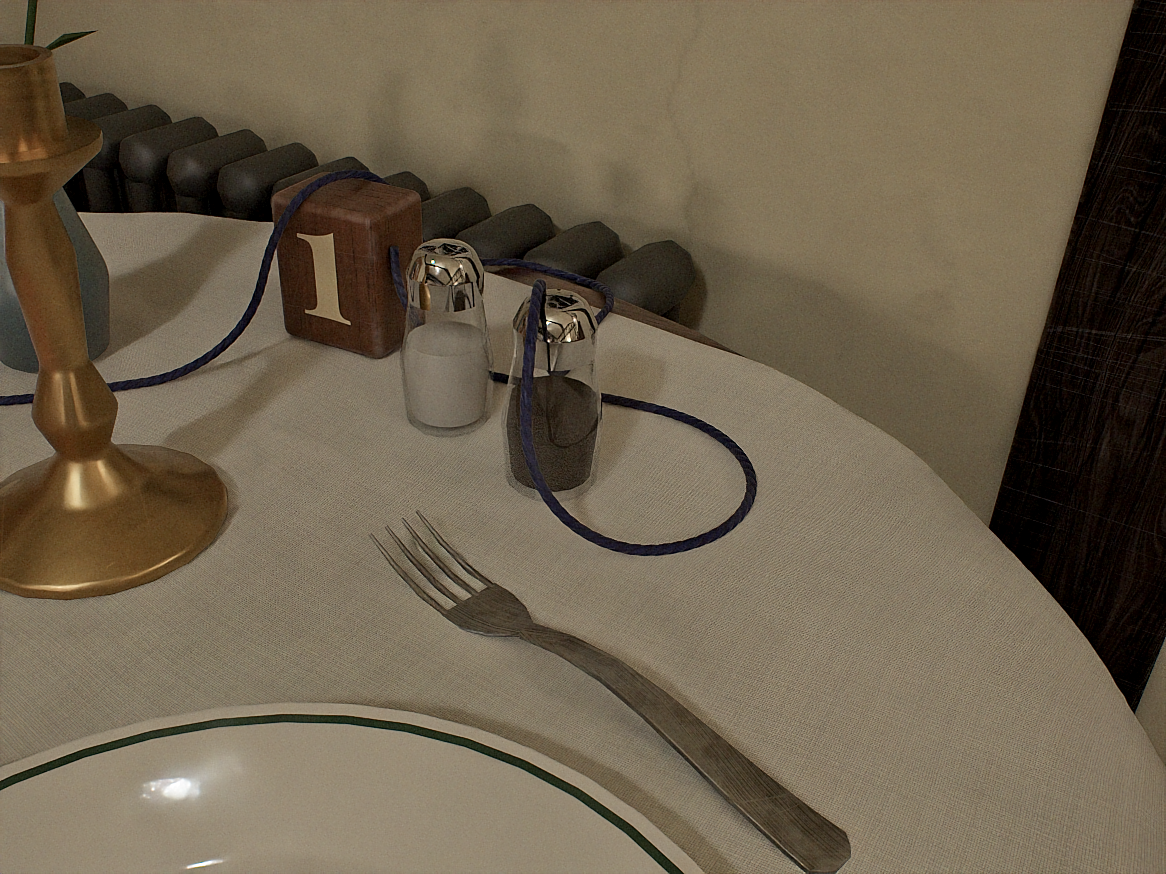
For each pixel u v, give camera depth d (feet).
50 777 1.046
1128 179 2.227
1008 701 1.216
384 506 1.510
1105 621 2.655
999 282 2.481
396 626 1.311
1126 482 2.487
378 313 1.802
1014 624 1.322
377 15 3.069
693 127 2.713
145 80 3.675
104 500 1.379
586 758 1.154
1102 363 2.405
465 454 1.625
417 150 3.196
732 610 1.355
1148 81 2.137
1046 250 2.399
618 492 1.555
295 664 1.253
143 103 3.728
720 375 1.816
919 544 1.441
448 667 1.258
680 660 1.280
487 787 1.062
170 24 3.505
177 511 1.415
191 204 3.185
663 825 1.086
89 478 1.375
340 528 1.466
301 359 1.846
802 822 1.083
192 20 3.447
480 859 1.013
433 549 1.436
